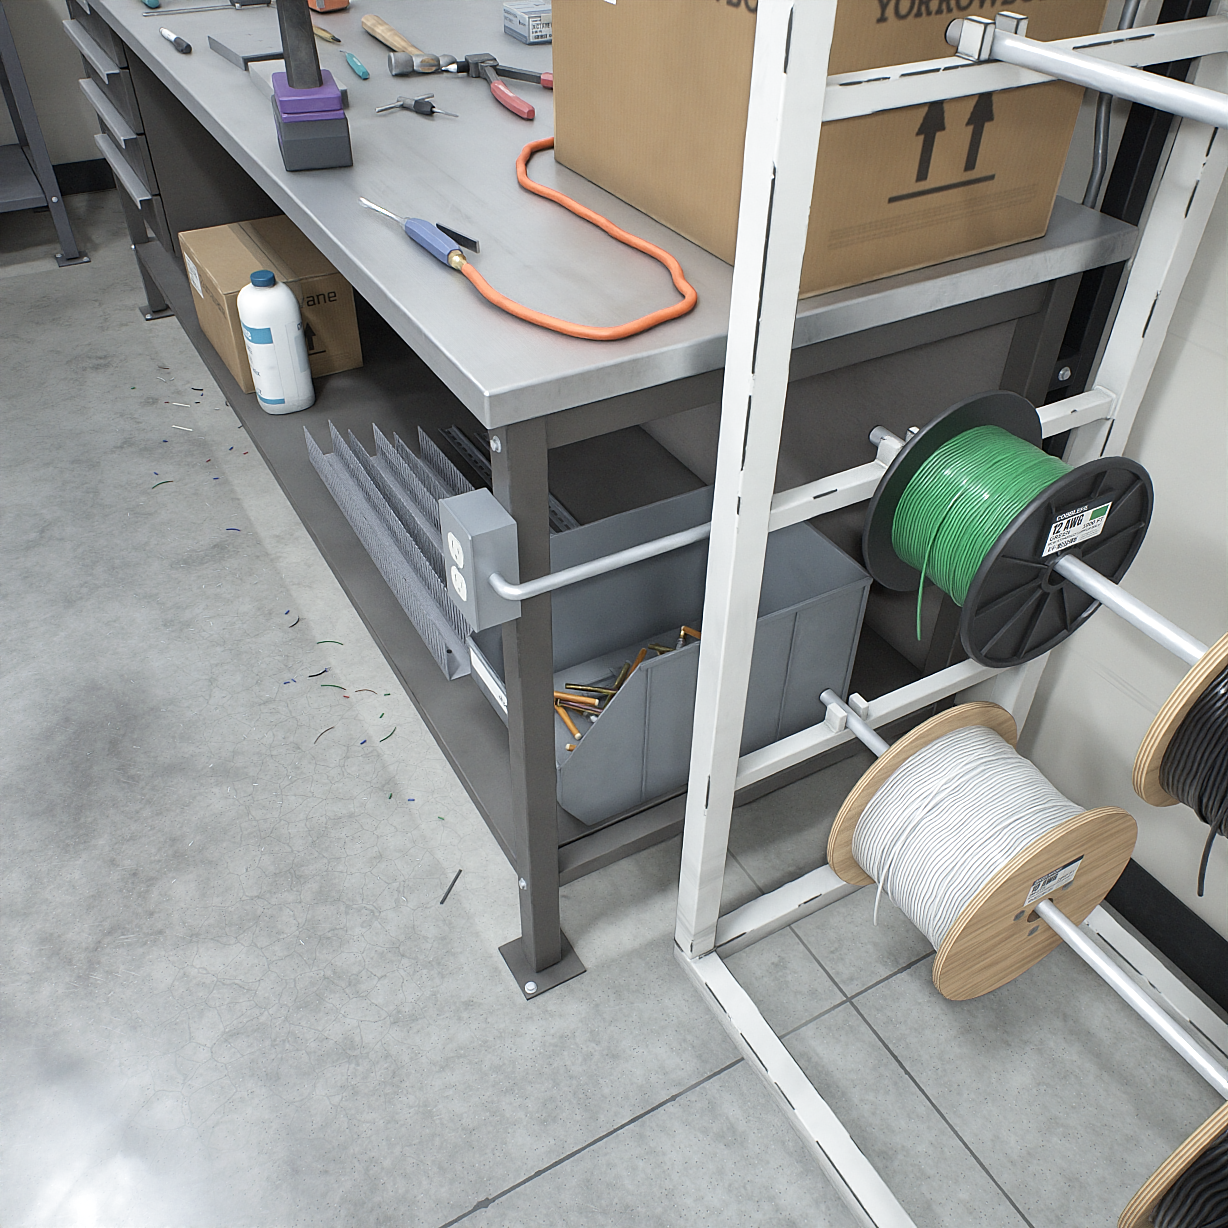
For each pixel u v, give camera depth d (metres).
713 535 1.051
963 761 1.150
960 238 1.078
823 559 1.508
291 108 1.211
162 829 1.672
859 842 1.198
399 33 1.698
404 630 1.726
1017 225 1.110
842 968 1.502
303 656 1.975
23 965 1.493
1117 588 0.921
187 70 1.599
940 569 0.994
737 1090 1.369
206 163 2.391
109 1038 1.413
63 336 2.935
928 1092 1.370
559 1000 1.460
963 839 1.102
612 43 1.129
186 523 2.286
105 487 2.385
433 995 1.464
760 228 0.841
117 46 2.191
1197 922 1.455
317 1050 1.403
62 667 1.946
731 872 1.622
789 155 0.805
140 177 2.438
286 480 2.050
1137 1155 1.315
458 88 1.546
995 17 0.867
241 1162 1.296
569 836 1.418
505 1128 1.330
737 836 1.674
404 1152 1.307
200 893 1.584
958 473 0.975
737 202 1.034
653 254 1.083
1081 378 1.328
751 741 1.510
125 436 2.548
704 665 1.153
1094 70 0.785
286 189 1.228
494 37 1.776
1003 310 1.194
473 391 0.897
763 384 0.924
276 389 2.197
